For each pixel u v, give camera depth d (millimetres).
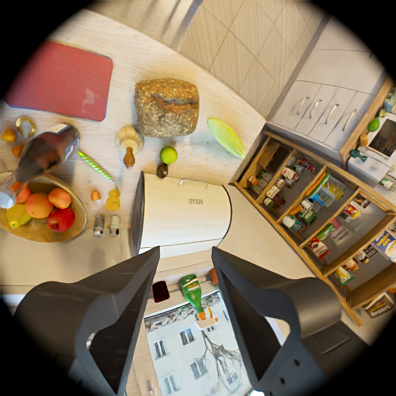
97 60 201
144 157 398
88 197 394
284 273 805
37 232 318
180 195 447
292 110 1031
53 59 160
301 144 1218
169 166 456
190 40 681
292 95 1025
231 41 756
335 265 847
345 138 715
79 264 372
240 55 843
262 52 869
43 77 170
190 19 360
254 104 1179
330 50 714
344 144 698
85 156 310
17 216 234
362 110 613
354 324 626
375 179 657
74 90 215
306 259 988
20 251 286
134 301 58
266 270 60
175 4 310
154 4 290
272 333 51
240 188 1675
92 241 455
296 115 1003
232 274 66
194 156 471
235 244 836
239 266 65
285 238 1232
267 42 821
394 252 562
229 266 70
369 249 779
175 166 466
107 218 480
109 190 414
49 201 297
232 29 699
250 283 50
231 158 550
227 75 920
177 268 542
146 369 290
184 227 446
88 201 402
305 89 926
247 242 909
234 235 908
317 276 938
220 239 591
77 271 353
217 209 529
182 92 265
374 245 673
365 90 579
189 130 340
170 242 444
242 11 625
